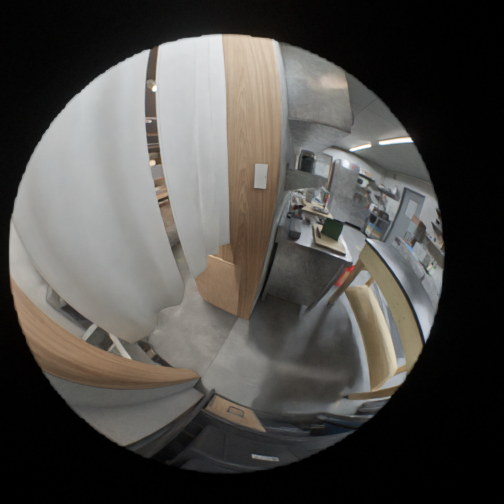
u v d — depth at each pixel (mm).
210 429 159
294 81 169
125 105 67
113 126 81
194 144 253
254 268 680
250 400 559
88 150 80
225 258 749
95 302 154
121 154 120
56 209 61
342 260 624
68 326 368
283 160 386
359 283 1280
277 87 148
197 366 804
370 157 1314
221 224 569
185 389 510
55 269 79
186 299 1342
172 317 1165
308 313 1120
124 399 116
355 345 680
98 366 107
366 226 2468
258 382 680
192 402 392
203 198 412
